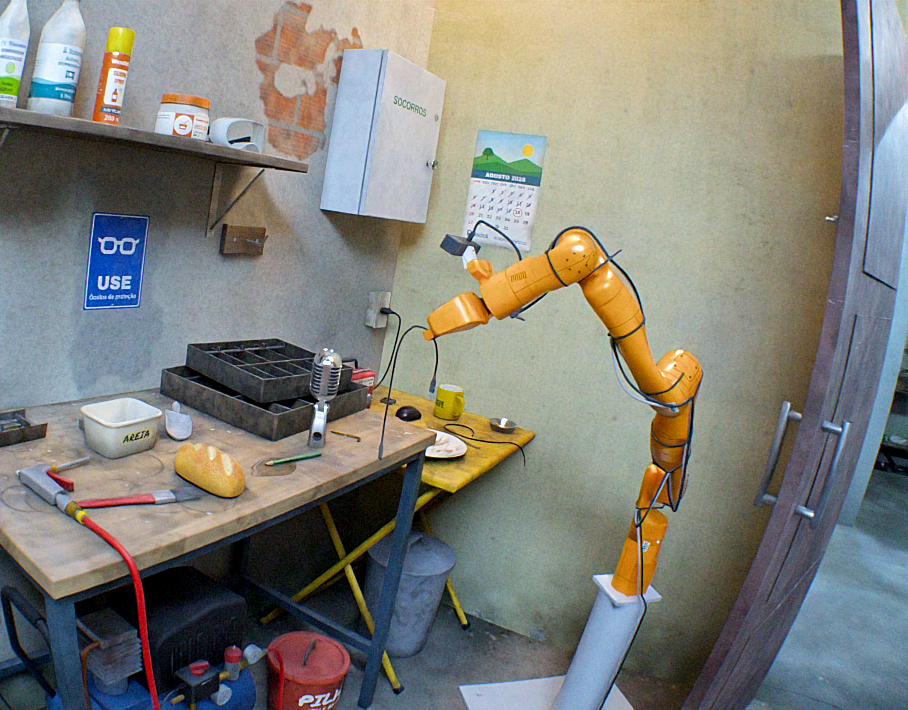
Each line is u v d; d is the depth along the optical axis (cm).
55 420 114.2
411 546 187.5
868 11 84.9
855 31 79.7
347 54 179.0
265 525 102.1
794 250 154.2
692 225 171.7
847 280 84.4
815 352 150.4
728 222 165.5
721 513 165.1
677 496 131.2
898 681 151.8
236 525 93.0
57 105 99.7
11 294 111.3
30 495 84.2
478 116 208.6
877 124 90.5
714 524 166.1
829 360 86.5
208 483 97.7
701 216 170.1
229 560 179.9
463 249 112.6
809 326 151.7
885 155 98.2
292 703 141.3
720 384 167.1
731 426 164.8
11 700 115.7
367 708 155.4
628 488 182.1
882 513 304.4
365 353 220.9
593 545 187.6
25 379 116.6
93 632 100.9
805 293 152.4
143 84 127.2
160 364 146.5
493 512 207.0
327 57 174.4
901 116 112.5
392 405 204.9
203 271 152.7
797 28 148.0
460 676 174.4
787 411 96.5
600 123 186.2
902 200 120.9
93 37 114.3
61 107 100.4
